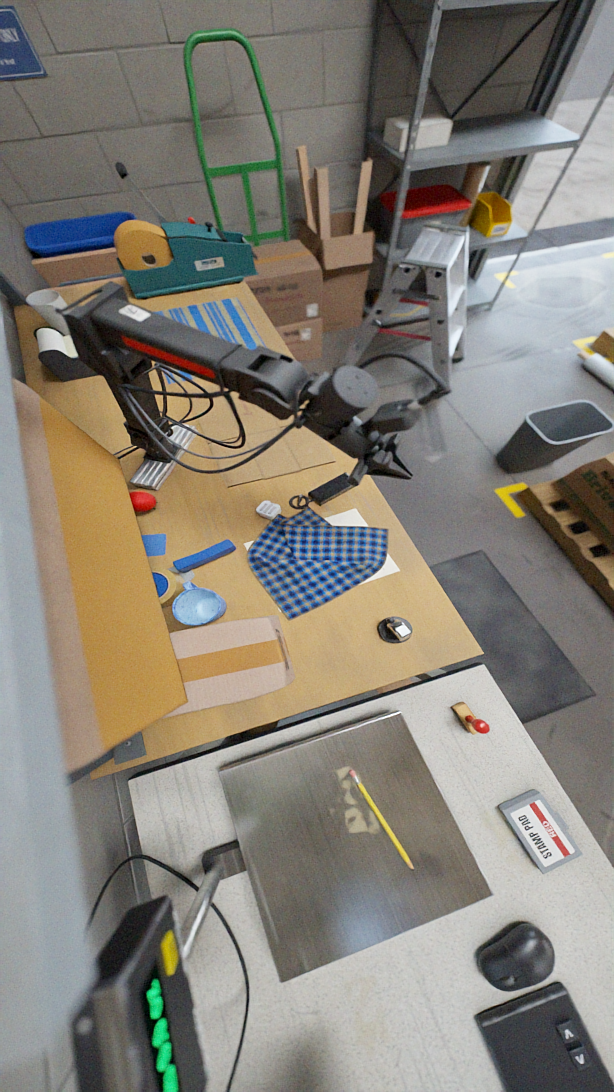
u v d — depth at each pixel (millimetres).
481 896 475
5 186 1474
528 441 1612
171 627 681
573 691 1408
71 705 300
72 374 948
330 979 479
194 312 1090
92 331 399
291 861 491
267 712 618
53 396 941
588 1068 435
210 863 509
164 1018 298
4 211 1475
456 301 1680
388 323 2309
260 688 530
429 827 507
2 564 228
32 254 1575
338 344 2306
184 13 1200
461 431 1991
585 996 471
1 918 156
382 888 479
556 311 2445
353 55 1397
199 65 1315
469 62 1508
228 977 480
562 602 1571
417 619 686
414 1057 449
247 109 1458
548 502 1650
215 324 1065
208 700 523
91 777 578
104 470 591
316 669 648
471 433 1985
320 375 392
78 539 421
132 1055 264
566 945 492
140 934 323
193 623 601
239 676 538
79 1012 273
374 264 2277
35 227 1571
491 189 2034
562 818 541
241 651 553
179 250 1020
